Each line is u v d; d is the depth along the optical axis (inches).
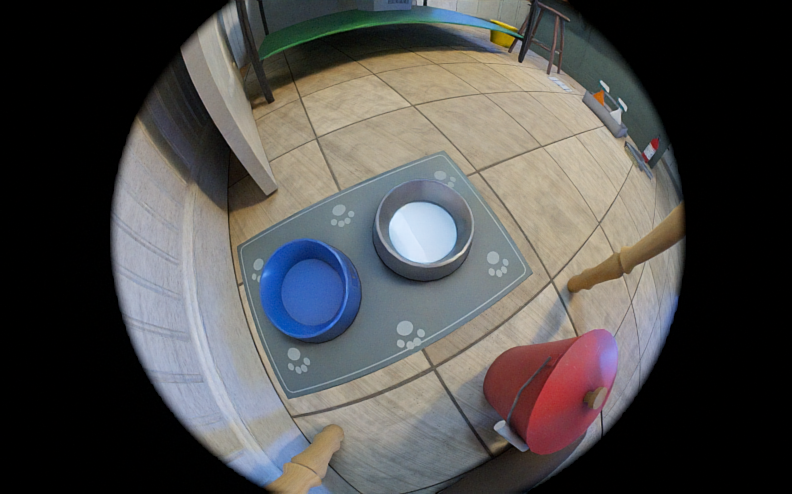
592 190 19.53
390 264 15.03
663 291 12.32
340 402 11.80
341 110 23.66
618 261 8.78
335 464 8.88
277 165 20.21
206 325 8.70
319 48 38.02
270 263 13.66
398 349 13.48
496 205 18.09
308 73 30.05
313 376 12.43
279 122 23.50
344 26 22.06
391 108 23.57
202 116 14.52
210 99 7.45
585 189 19.50
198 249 11.05
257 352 12.95
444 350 13.55
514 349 12.21
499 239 16.66
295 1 29.64
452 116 23.11
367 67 29.56
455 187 18.60
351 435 10.54
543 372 6.49
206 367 6.70
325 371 12.66
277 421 9.00
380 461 9.37
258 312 14.13
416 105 23.99
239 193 18.92
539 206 18.19
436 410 11.60
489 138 21.69
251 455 4.19
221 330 10.05
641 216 18.42
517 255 16.10
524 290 15.05
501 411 8.24
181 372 4.39
